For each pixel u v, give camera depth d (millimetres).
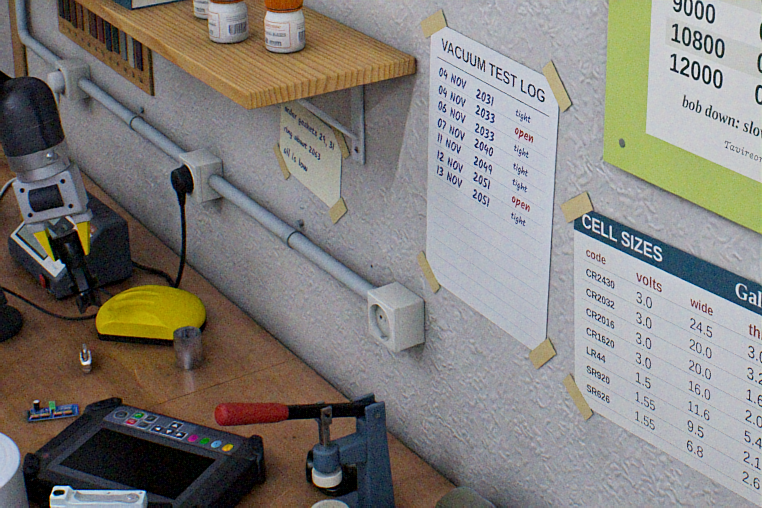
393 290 1564
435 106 1458
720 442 1212
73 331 1821
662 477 1284
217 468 1490
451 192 1464
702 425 1226
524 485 1465
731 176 1121
